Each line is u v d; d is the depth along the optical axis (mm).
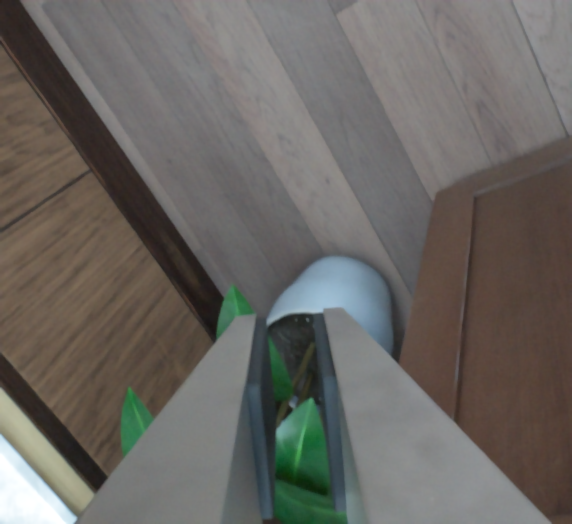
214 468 65
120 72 1178
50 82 1158
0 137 1022
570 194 778
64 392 961
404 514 54
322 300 1059
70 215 1092
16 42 1121
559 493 424
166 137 1220
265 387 100
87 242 1104
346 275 1141
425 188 1109
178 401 83
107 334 1071
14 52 1109
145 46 1135
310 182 1174
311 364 1119
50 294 1000
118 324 1100
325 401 89
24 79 1109
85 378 1003
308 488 812
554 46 932
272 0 1023
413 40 988
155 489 62
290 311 1053
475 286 713
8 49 1100
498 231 797
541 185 844
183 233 1331
